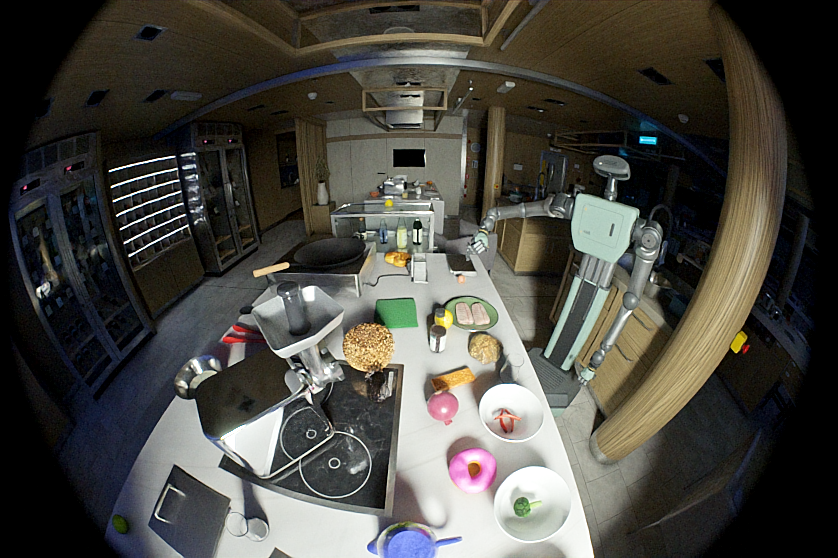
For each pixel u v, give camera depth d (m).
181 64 0.677
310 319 0.408
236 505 0.235
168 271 2.150
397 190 3.475
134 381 1.056
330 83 2.055
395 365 0.653
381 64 1.558
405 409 0.524
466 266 1.195
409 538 0.190
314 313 0.423
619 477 0.697
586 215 0.860
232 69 1.106
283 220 5.930
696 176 2.793
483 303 0.914
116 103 0.506
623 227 0.721
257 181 4.563
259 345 0.689
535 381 0.576
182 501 0.175
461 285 1.075
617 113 1.822
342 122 4.788
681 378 0.493
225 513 0.205
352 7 0.719
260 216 4.858
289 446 0.337
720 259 0.361
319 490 0.319
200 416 0.245
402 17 0.901
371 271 1.148
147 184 1.634
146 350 1.434
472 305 0.904
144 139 1.511
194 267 2.667
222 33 0.608
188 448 0.306
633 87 1.040
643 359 0.870
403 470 0.380
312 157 4.385
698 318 0.460
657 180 5.967
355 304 0.935
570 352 1.246
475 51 1.330
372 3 0.706
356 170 5.343
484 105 3.095
